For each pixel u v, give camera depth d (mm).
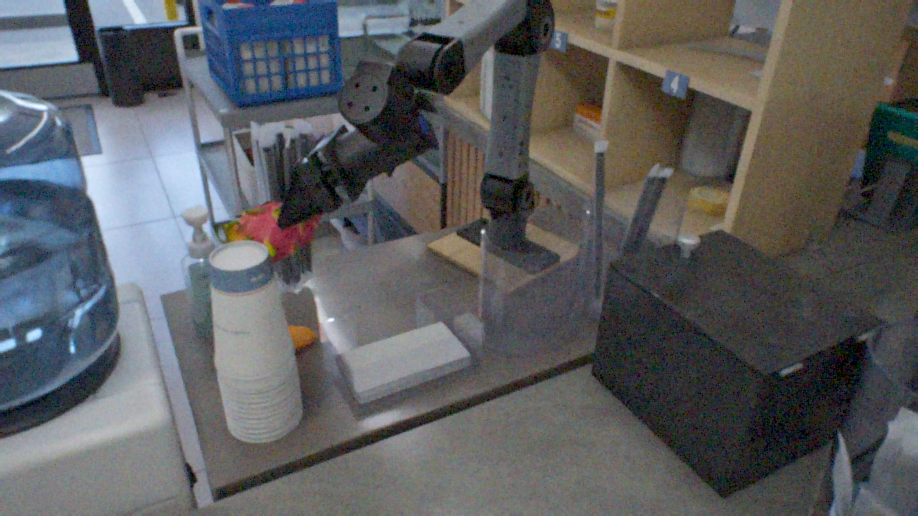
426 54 772
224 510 694
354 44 2733
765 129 991
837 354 688
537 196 1595
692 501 721
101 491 731
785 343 673
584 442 789
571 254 1166
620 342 818
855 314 721
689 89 1342
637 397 813
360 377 854
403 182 2280
